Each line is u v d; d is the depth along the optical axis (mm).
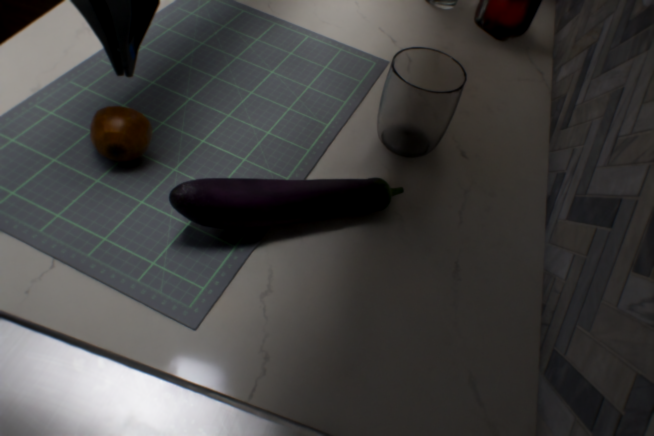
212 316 439
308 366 424
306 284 473
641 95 430
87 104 575
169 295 443
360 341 445
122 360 396
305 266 485
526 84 739
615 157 441
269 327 440
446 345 455
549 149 645
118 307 431
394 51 742
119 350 409
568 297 440
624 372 320
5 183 491
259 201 469
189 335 425
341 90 661
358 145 603
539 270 525
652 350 299
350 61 705
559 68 730
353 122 628
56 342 397
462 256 521
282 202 478
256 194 470
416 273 499
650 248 339
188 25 701
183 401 384
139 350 411
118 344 412
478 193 582
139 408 376
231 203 457
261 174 548
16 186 491
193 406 382
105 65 622
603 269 394
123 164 528
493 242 539
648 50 450
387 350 443
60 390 376
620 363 328
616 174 427
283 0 785
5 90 573
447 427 409
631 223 374
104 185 507
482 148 633
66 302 427
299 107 627
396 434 399
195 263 466
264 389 406
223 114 598
